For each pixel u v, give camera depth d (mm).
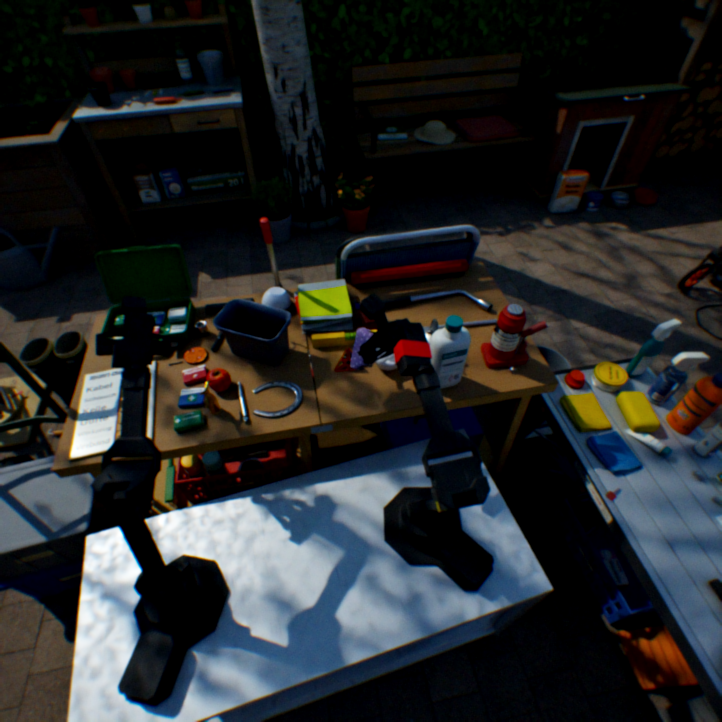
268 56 2539
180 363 1348
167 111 2569
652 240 3018
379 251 1543
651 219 3192
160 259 1438
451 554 1052
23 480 1435
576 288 2703
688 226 3120
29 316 2657
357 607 1030
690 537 1220
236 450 1797
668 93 2874
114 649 986
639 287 2694
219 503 1207
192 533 1154
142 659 927
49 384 2035
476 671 1438
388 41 3113
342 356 1286
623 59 3488
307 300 1452
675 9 3307
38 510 1366
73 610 1588
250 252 3043
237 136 3377
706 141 3591
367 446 1784
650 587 1162
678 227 3116
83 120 2523
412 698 1396
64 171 2556
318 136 2924
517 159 3248
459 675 1432
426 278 1568
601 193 3259
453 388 1258
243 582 1072
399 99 3401
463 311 1472
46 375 1984
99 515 1444
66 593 1626
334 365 1327
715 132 3524
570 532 1648
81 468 1134
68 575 1539
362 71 3004
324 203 3226
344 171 3770
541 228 3150
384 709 1380
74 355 1948
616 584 1558
